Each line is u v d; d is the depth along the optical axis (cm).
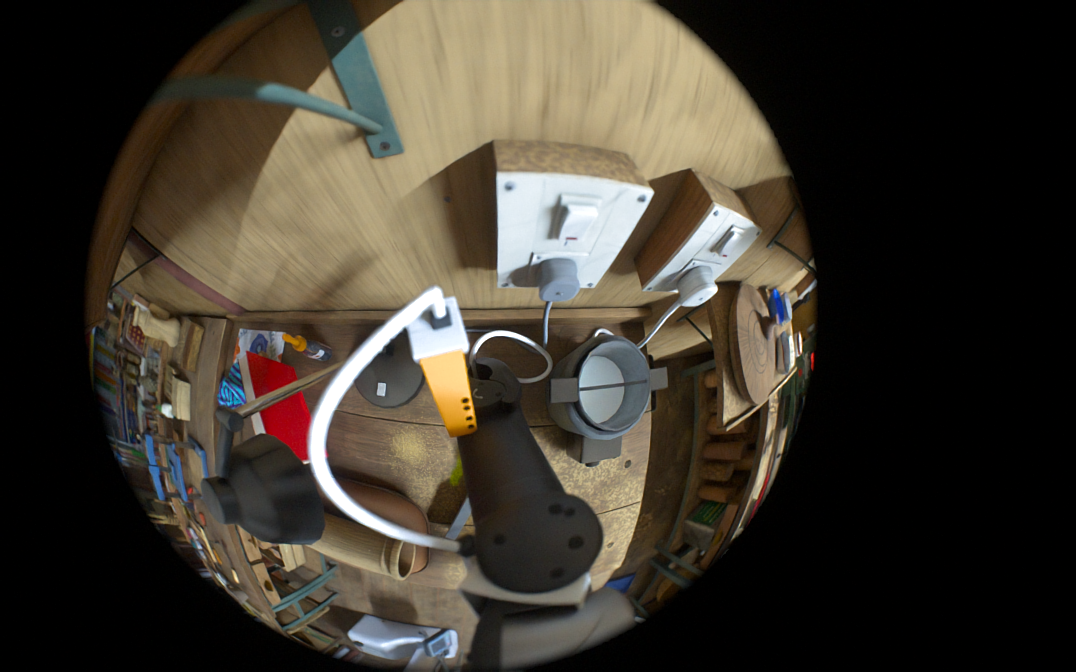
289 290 40.2
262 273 33.9
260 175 15.8
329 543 22.1
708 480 48.5
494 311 42.9
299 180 17.5
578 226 15.0
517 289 36.2
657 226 18.9
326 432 42.6
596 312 39.7
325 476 7.6
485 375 28.1
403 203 21.2
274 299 44.9
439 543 8.4
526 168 12.8
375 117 12.5
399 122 13.4
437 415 41.5
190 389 50.5
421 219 23.3
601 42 5.4
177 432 42.9
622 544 22.8
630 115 9.7
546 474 12.4
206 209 17.7
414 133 14.3
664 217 17.3
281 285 38.3
